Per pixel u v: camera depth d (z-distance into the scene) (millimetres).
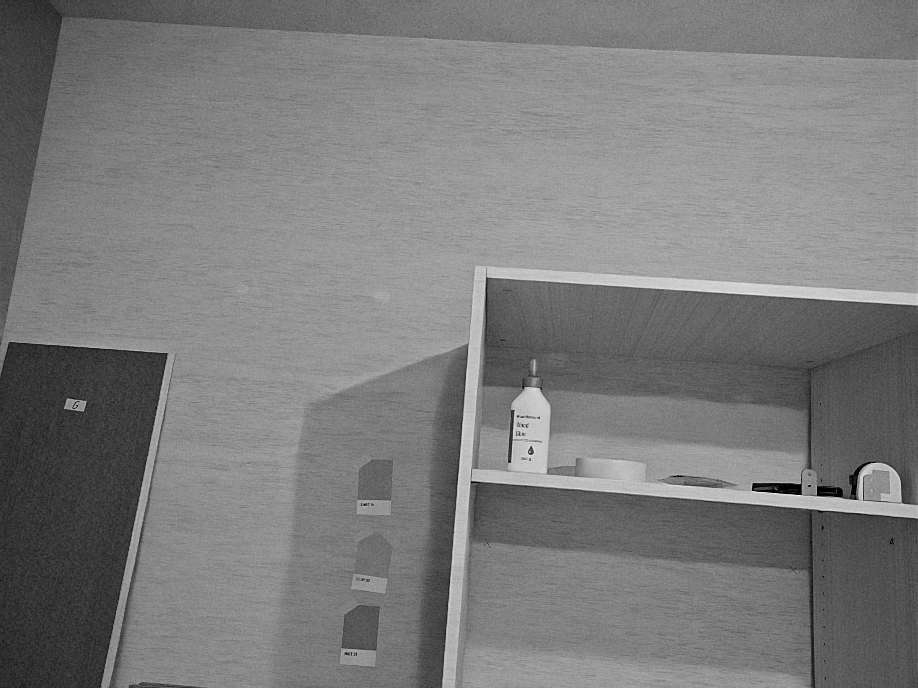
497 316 1405
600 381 1705
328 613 1632
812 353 1513
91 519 1647
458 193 1800
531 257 1764
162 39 1901
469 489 1088
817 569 1576
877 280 1726
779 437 1669
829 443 1558
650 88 1833
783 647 1589
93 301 1780
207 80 1876
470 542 1409
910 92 1807
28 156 1821
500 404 1703
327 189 1813
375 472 1683
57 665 1569
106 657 1571
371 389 1719
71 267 1797
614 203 1782
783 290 1128
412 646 1613
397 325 1745
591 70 1847
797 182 1776
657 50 1850
